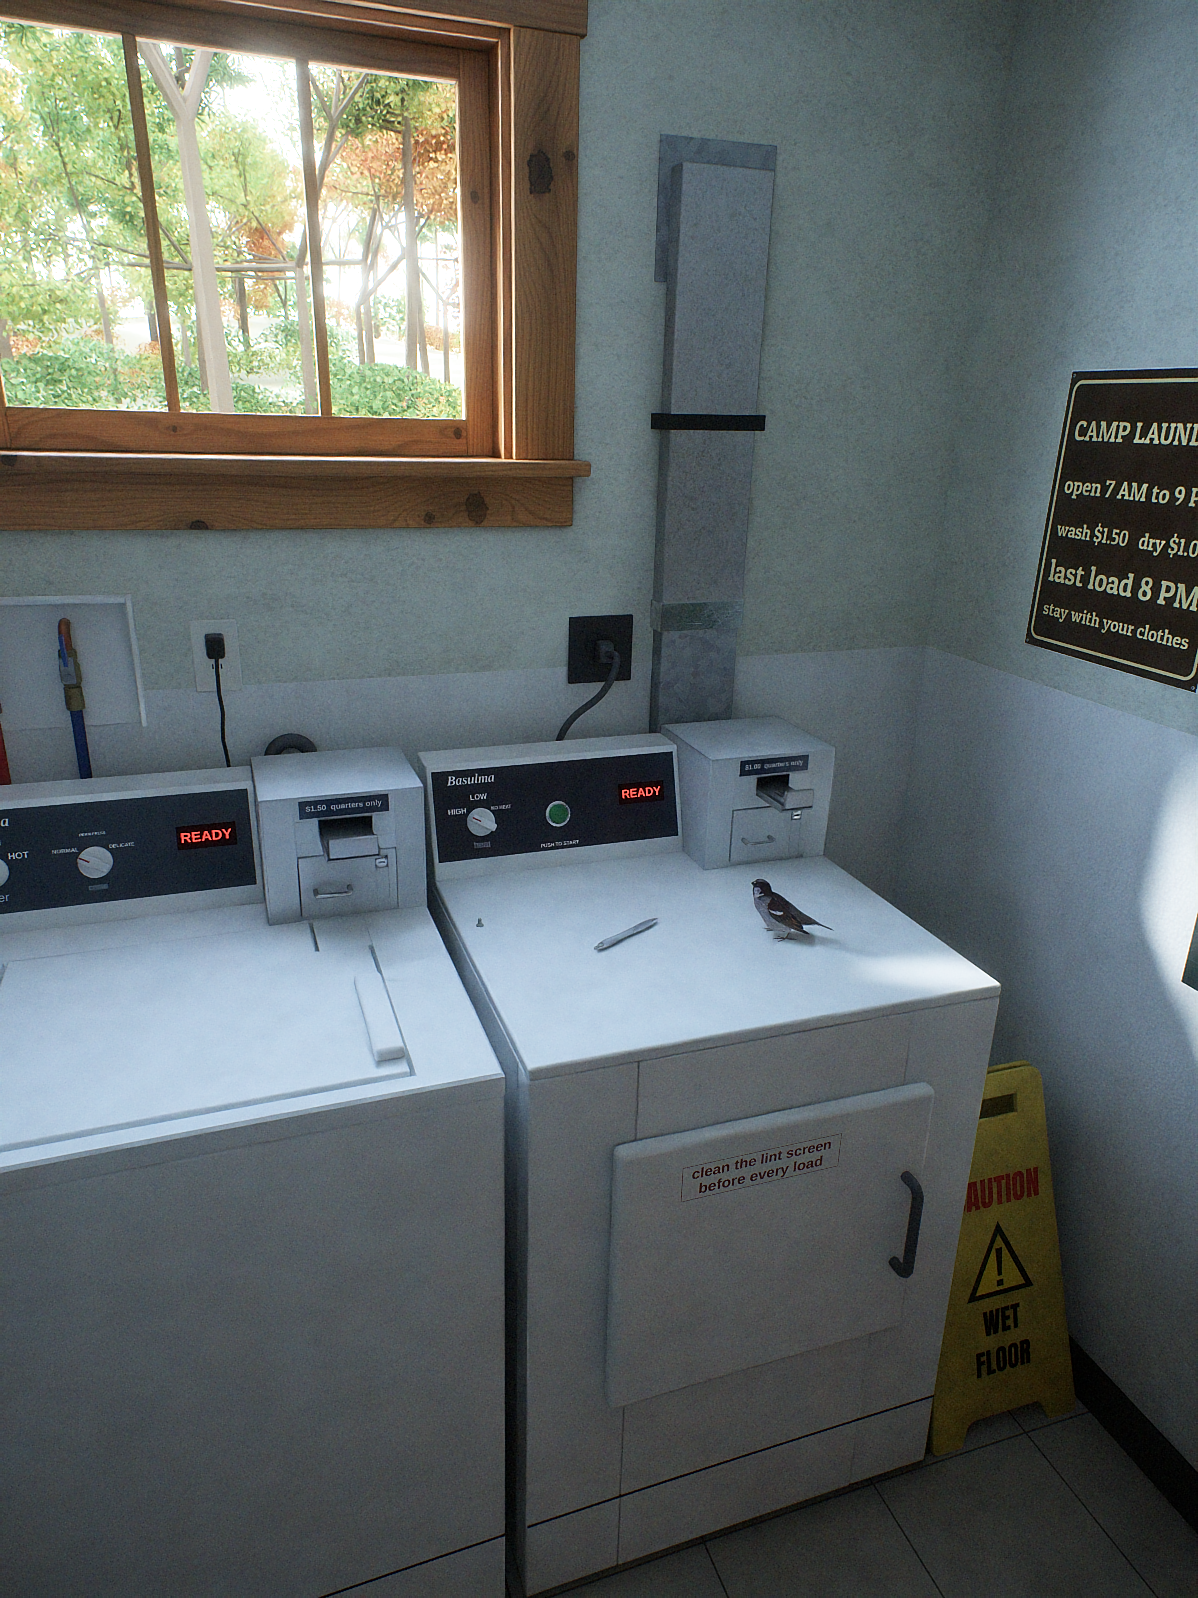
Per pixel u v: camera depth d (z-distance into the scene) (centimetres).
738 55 167.2
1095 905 180.3
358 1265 129.8
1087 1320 192.3
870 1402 171.8
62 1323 119.1
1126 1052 177.3
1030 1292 188.4
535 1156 133.3
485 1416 145.0
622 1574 165.2
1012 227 184.3
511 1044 136.0
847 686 212.5
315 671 176.8
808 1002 144.5
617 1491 158.8
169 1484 131.2
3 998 140.4
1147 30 157.3
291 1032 134.1
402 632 179.4
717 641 194.4
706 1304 147.8
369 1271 130.6
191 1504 133.3
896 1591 164.3
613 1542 162.2
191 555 164.8
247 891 167.4
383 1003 137.5
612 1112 135.0
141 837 162.1
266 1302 127.1
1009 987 202.2
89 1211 115.6
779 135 173.1
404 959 152.8
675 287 171.4
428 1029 136.1
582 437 178.5
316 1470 138.2
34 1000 140.0
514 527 179.8
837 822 223.0
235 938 156.7
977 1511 176.2
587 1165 136.5
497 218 165.6
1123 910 174.8
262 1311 127.4
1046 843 189.5
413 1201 129.4
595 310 172.5
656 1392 150.2
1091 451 171.8
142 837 162.1
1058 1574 167.7
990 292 190.4
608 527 185.2
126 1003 139.7
